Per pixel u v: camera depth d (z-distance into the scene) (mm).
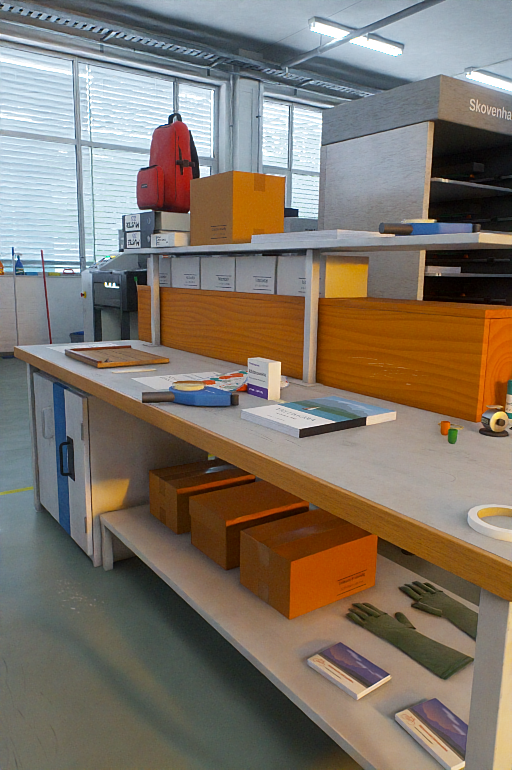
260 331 2095
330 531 1697
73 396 2184
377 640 1469
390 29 7611
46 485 2601
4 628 1853
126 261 6329
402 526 860
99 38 7427
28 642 1786
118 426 2203
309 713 1243
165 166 2656
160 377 1934
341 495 961
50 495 2563
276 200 2222
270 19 7368
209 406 1539
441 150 2541
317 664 1348
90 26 7028
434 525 835
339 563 1623
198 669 1678
